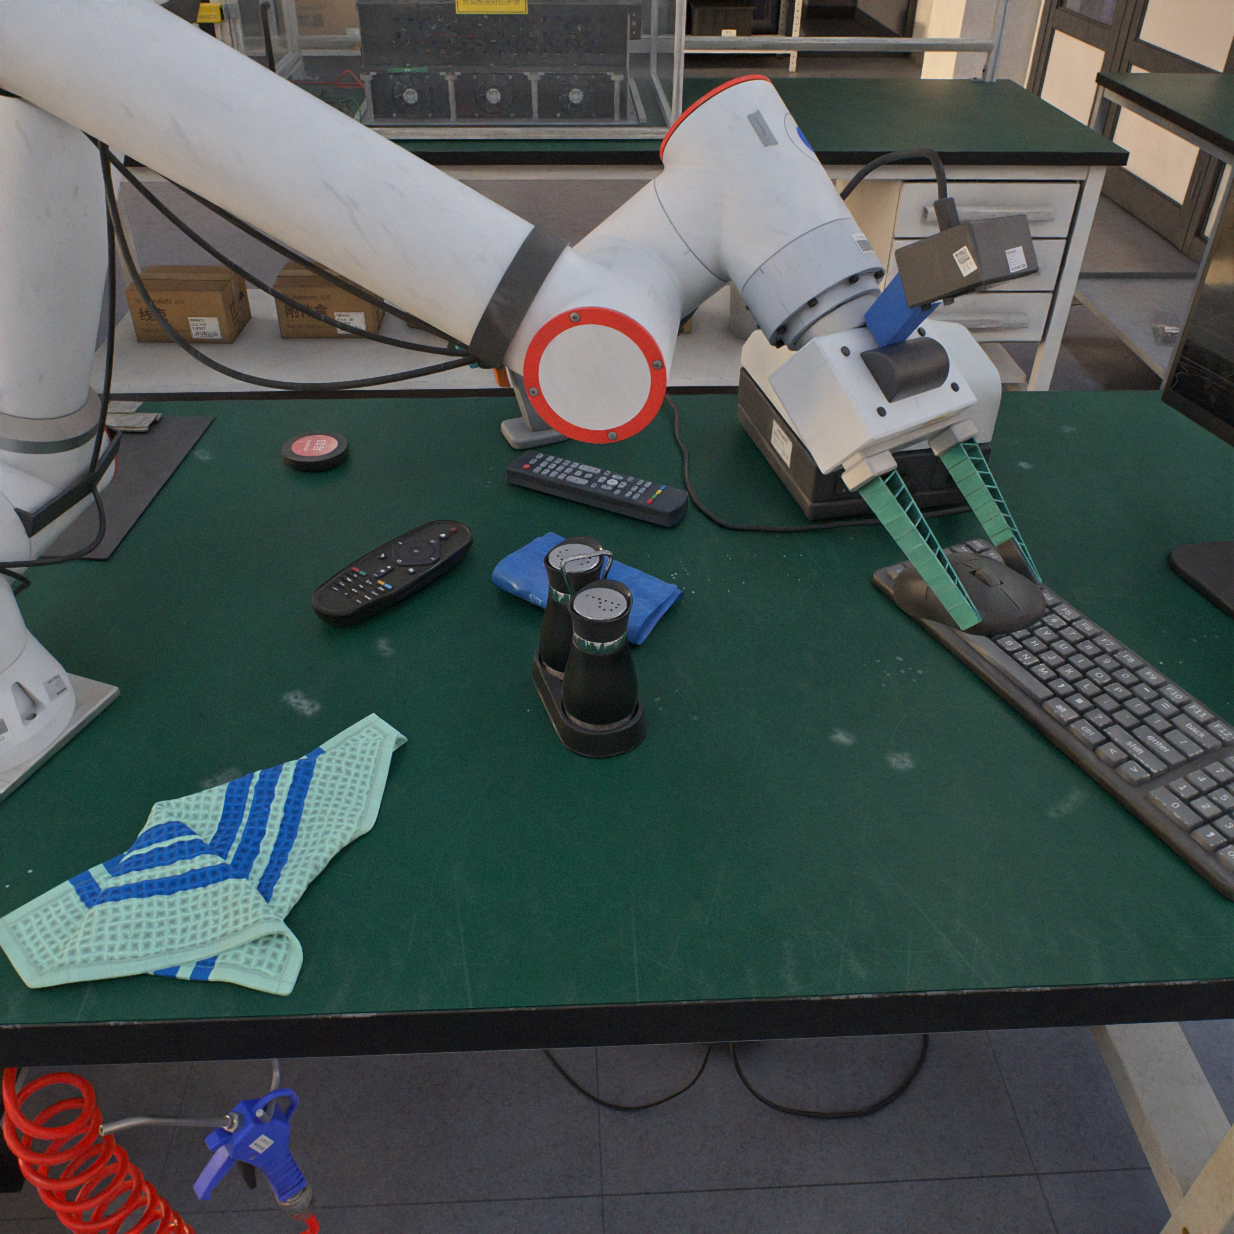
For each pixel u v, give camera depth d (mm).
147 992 711
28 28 539
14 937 740
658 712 936
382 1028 709
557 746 901
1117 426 1376
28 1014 697
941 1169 1429
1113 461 1302
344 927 755
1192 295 2783
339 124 576
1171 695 923
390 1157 1434
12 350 800
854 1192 1404
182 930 739
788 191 631
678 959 737
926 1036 1577
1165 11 4482
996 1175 1423
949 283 572
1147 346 3105
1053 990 722
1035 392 1452
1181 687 970
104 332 3605
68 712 902
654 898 778
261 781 841
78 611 1041
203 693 948
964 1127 1475
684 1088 1479
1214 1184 1140
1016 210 2537
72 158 721
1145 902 779
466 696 949
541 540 1103
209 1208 1378
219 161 565
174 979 720
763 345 1235
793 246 629
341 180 570
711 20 7074
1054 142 2532
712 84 2994
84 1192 903
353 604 1017
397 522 1174
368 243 582
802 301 630
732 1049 1496
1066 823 839
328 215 575
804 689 962
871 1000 718
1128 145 4804
